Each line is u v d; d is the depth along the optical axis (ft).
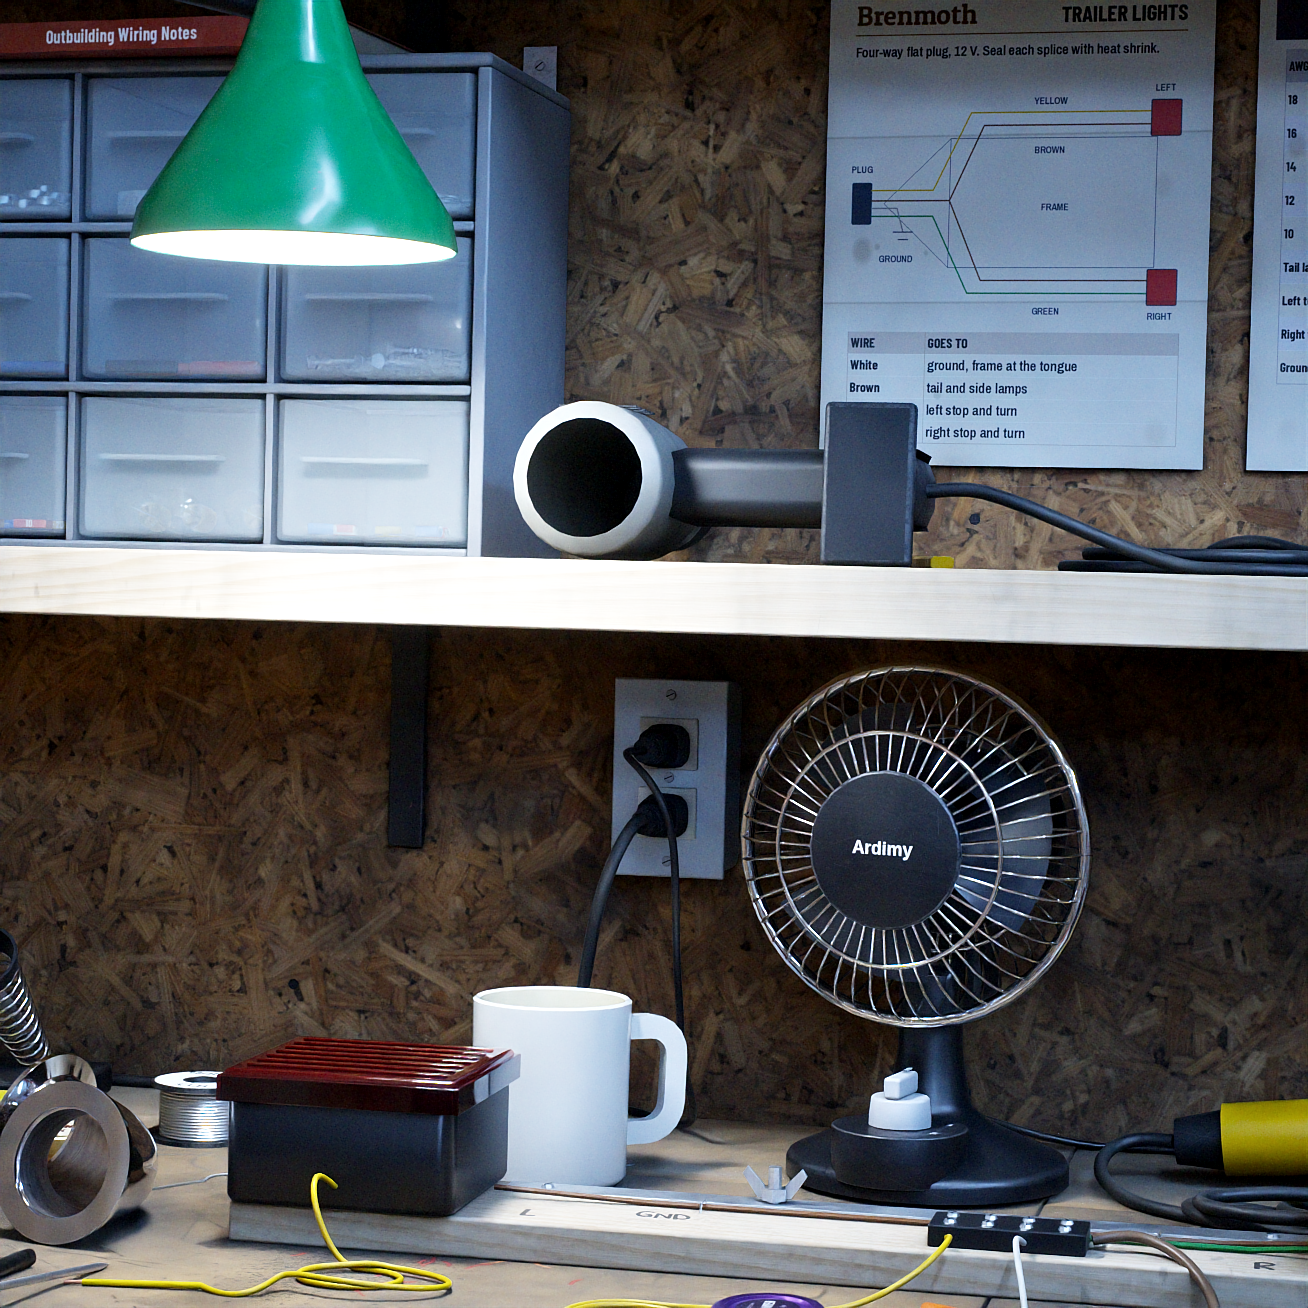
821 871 5.018
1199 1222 4.830
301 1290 4.341
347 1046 5.970
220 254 4.765
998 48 5.607
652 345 5.792
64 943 6.108
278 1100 4.592
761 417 5.745
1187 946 5.578
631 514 4.948
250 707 6.002
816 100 5.706
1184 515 5.562
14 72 5.517
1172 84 5.534
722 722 5.598
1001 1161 5.078
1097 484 5.598
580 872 5.849
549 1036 5.002
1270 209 5.497
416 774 5.893
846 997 5.154
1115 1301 4.360
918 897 4.950
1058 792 5.130
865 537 4.853
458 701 5.900
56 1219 4.595
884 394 5.672
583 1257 4.526
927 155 5.642
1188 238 5.533
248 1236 4.637
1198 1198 4.810
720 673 5.775
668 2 5.769
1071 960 5.629
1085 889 4.981
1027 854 5.024
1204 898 5.569
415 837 5.896
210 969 6.035
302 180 4.354
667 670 5.799
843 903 5.004
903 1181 4.986
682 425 5.782
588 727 5.839
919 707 5.686
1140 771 5.591
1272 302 5.500
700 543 5.778
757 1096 5.776
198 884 6.037
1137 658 5.588
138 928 6.069
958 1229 4.432
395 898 5.940
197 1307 4.227
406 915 5.935
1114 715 5.600
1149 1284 4.349
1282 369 5.498
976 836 5.078
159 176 4.493
